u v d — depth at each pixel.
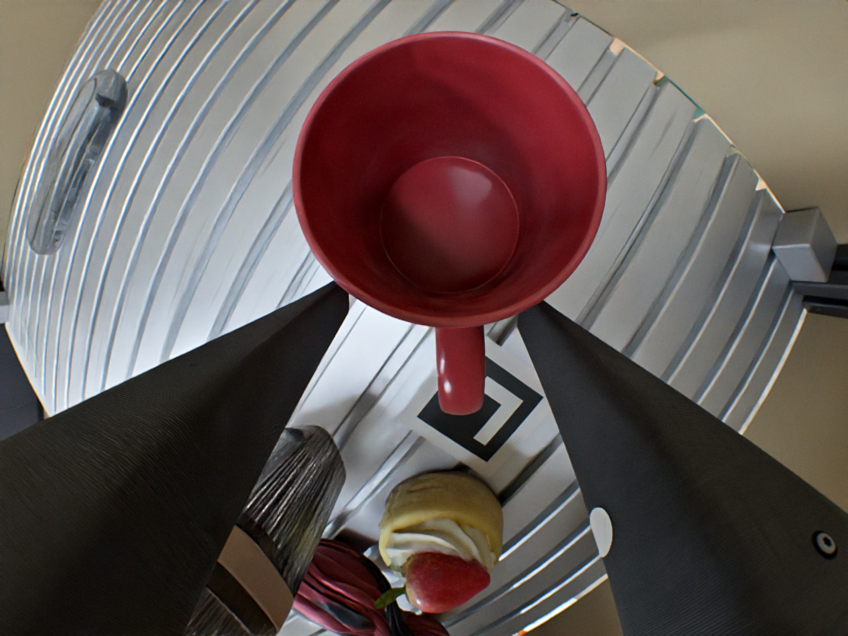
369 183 0.133
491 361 0.170
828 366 0.099
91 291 0.208
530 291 0.075
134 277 0.197
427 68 0.080
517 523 0.181
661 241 0.150
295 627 0.229
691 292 0.150
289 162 0.171
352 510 0.208
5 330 0.950
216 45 0.169
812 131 0.069
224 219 0.188
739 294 0.144
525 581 0.187
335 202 0.100
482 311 0.076
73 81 0.191
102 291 0.212
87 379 0.223
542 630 0.182
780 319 0.140
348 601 0.148
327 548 0.180
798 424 0.107
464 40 0.065
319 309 0.077
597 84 0.153
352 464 0.189
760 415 0.143
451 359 0.087
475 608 0.199
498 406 0.173
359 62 0.068
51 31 0.141
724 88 0.104
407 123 0.113
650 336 0.157
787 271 0.132
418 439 0.190
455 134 0.129
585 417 0.051
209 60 0.174
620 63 0.138
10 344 1.012
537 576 0.185
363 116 0.092
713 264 0.146
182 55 0.173
